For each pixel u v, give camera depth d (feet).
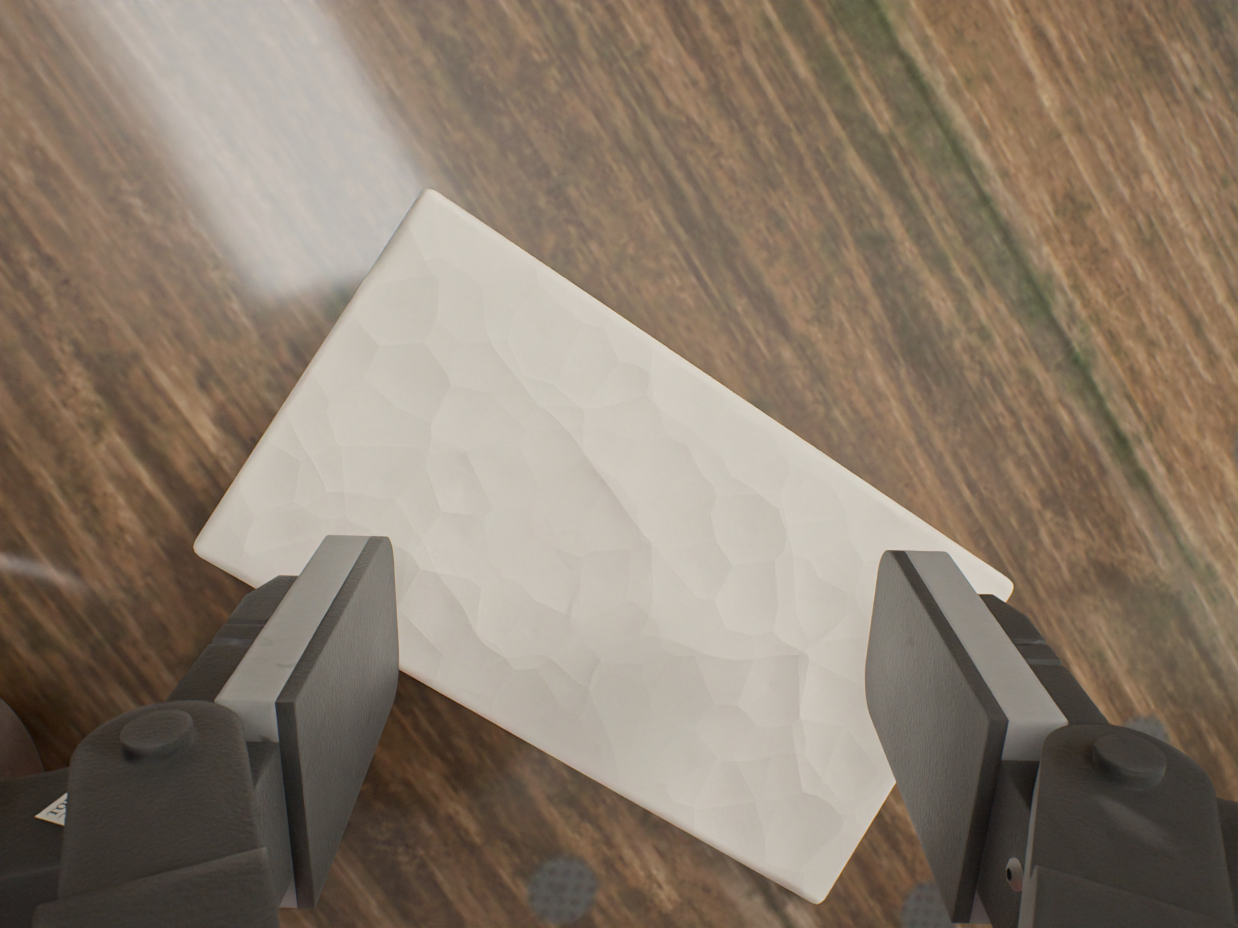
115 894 0.182
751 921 0.479
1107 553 0.499
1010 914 0.271
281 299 0.419
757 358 0.459
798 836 0.465
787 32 0.450
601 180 0.440
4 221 0.398
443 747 0.445
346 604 0.326
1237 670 0.518
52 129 0.399
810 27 0.452
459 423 0.423
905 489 0.477
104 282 0.406
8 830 0.242
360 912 0.444
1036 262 0.481
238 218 0.414
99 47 0.399
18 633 0.410
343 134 0.419
